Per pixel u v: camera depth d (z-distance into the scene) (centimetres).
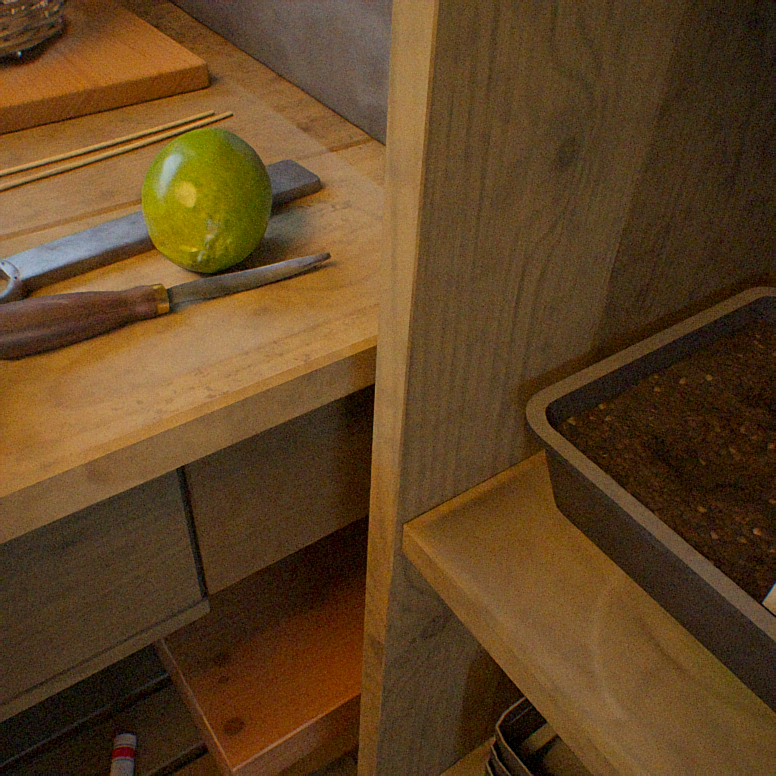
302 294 36.1
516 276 28.5
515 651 30.0
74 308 32.1
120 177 43.6
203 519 38.3
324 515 44.1
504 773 46.5
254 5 53.2
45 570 33.9
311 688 77.0
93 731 81.6
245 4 54.2
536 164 25.6
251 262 37.9
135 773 78.7
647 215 31.2
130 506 34.6
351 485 43.9
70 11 58.0
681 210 32.4
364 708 47.5
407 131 22.9
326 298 36.0
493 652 31.4
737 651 27.8
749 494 30.3
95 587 36.3
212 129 35.5
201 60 51.9
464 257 26.3
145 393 31.0
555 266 29.6
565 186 27.2
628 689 28.9
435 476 33.5
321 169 45.1
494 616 31.0
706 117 29.6
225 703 75.6
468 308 28.0
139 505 34.9
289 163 43.8
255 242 35.7
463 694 52.0
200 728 79.8
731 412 33.7
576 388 32.8
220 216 33.6
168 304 34.2
